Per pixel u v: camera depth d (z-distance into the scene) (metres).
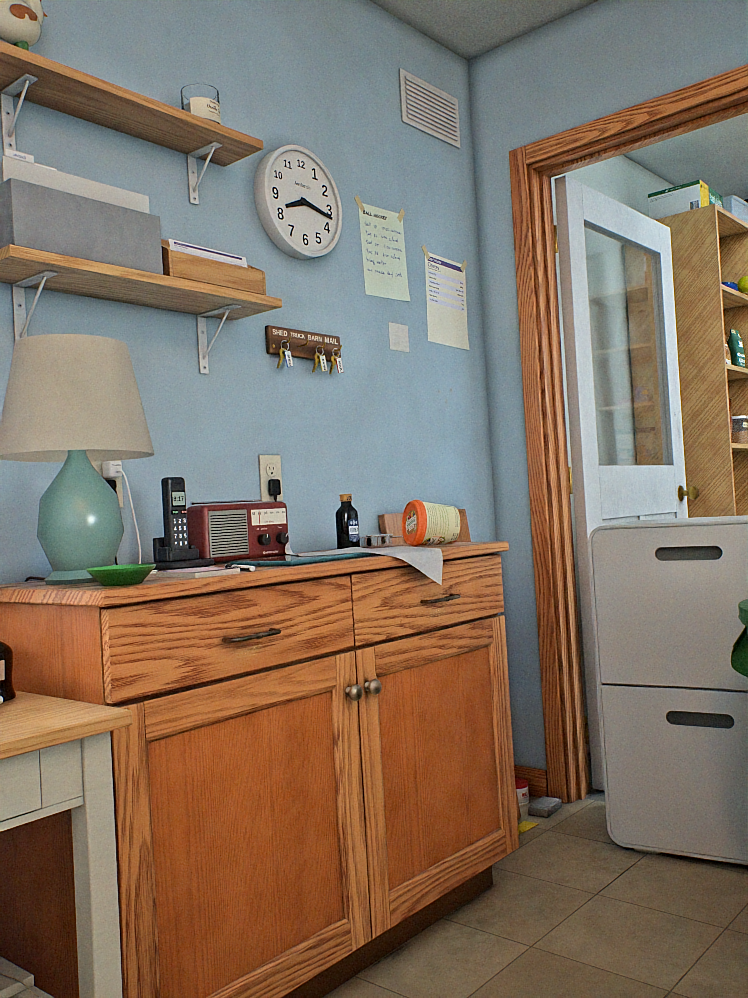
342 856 1.718
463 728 2.050
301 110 2.357
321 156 2.406
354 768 1.750
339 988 1.800
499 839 2.119
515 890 2.199
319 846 1.679
